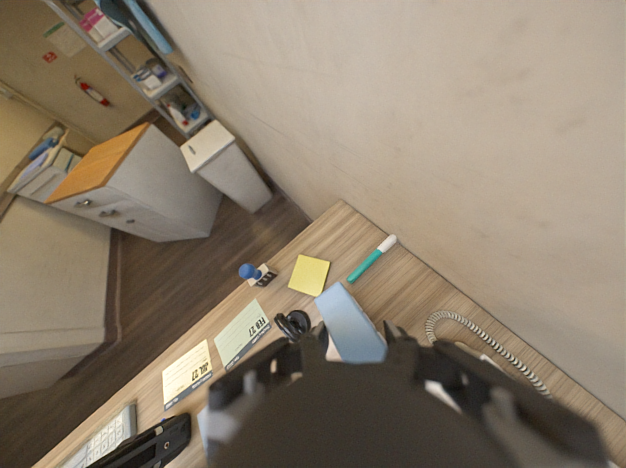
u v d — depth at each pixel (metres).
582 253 0.112
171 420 0.281
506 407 0.054
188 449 0.286
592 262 0.111
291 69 0.224
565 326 0.160
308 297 0.334
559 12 0.065
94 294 1.512
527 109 0.089
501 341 0.228
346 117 0.205
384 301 0.291
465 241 0.190
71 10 1.400
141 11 0.595
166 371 0.358
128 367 1.269
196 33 0.422
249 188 1.352
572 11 0.063
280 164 0.739
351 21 0.127
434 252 0.255
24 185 1.490
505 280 0.182
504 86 0.089
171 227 1.447
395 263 0.312
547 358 0.213
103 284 1.626
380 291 0.300
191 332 0.381
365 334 0.125
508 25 0.076
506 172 0.115
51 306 1.243
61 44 2.767
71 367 1.306
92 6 2.721
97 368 1.356
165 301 1.436
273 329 0.329
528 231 0.130
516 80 0.085
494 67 0.088
